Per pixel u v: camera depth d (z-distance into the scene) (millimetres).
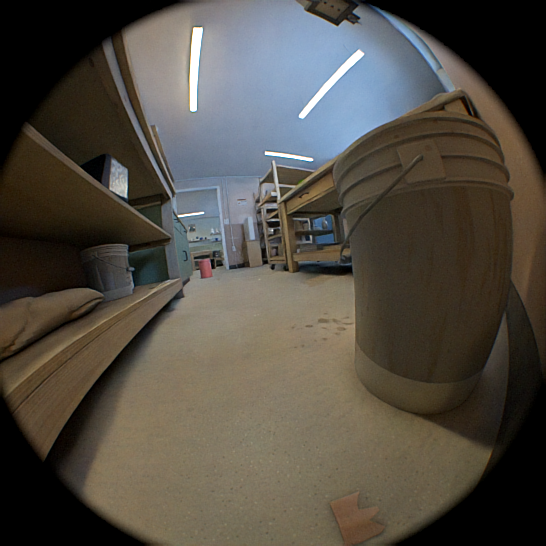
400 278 148
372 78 893
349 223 228
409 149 93
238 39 513
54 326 161
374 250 176
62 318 186
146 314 464
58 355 99
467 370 96
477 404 84
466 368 97
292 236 1772
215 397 246
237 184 3784
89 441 88
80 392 114
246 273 2441
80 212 289
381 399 182
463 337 98
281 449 144
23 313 83
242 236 3990
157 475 88
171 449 132
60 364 98
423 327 130
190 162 2678
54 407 57
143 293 581
